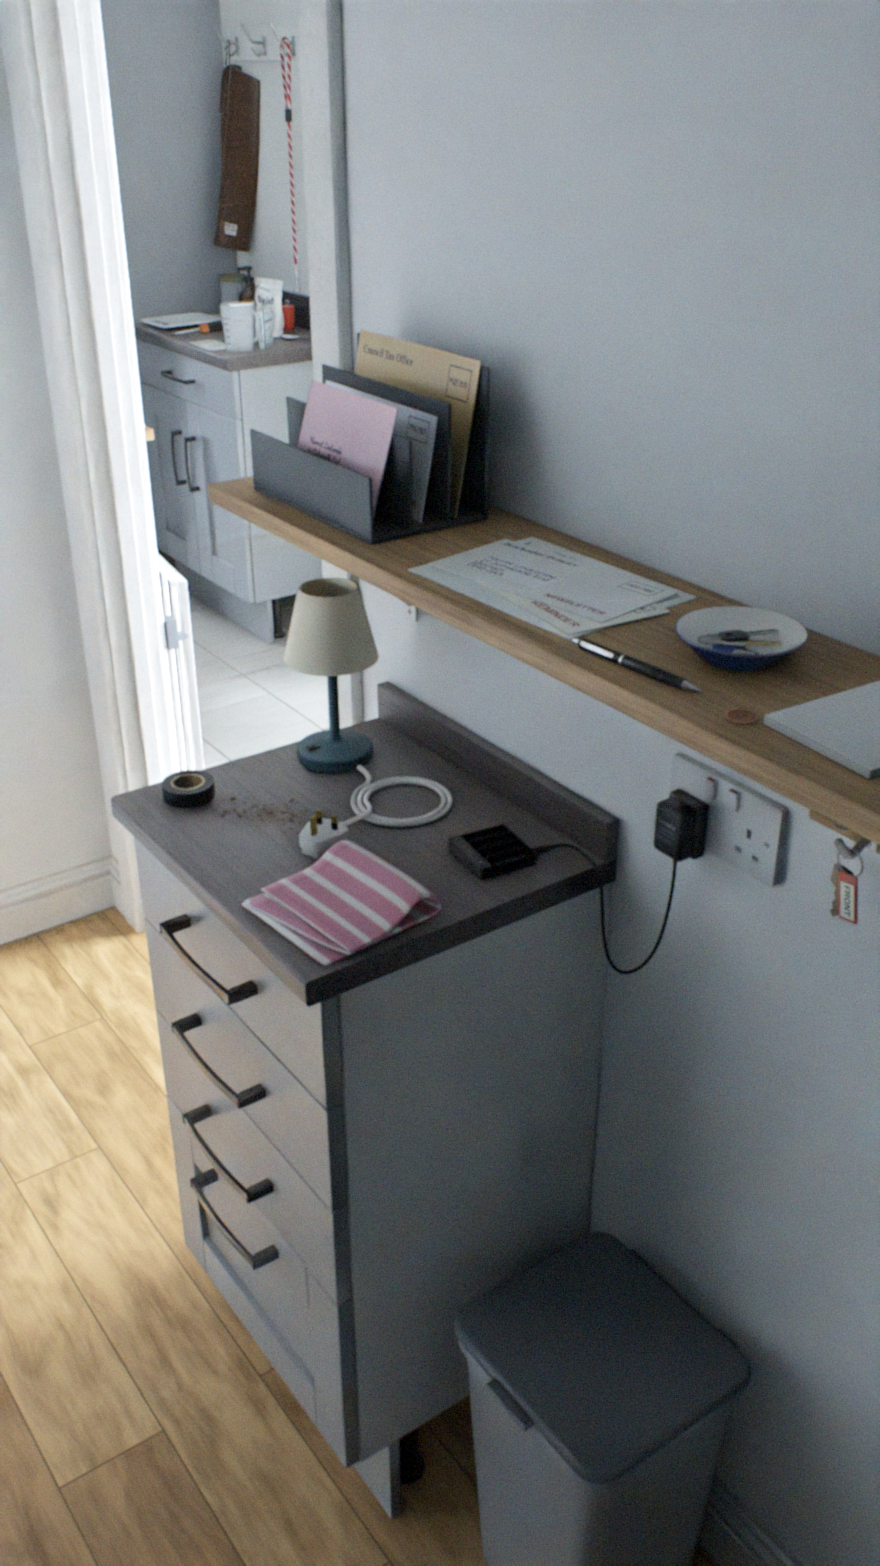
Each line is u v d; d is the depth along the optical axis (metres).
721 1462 1.695
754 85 1.093
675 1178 1.606
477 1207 1.633
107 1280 2.143
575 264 1.317
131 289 4.463
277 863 1.512
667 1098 1.574
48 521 2.657
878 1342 1.392
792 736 1.006
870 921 1.241
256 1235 1.722
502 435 1.483
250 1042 1.545
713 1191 1.552
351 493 1.406
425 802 1.634
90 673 2.820
